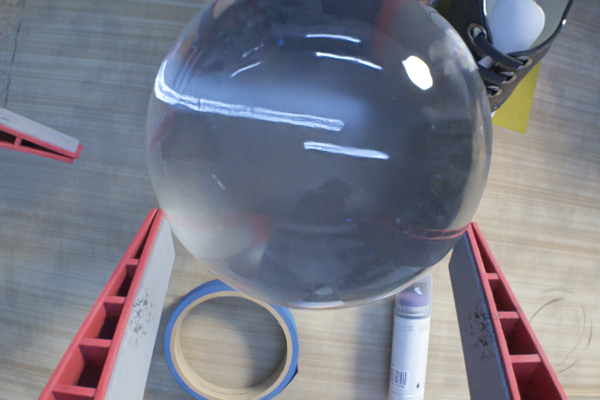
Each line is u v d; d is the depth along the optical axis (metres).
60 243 0.351
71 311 0.357
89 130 0.342
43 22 0.330
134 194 0.349
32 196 0.345
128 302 0.126
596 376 0.384
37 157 0.342
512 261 0.367
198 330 0.363
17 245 0.349
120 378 0.114
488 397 0.119
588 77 0.352
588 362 0.382
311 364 0.370
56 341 0.360
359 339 0.369
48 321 0.357
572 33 0.347
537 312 0.373
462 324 0.146
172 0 0.333
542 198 0.362
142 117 0.342
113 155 0.345
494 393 0.116
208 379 0.368
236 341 0.365
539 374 0.116
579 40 0.348
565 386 0.383
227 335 0.364
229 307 0.362
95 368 0.122
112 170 0.346
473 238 0.148
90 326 0.121
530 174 0.359
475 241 0.147
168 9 0.334
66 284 0.355
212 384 0.368
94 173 0.346
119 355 0.115
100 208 0.349
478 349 0.130
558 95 0.353
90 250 0.352
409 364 0.347
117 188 0.348
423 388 0.356
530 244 0.366
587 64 0.351
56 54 0.334
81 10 0.331
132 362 0.123
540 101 0.353
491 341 0.122
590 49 0.349
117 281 0.133
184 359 0.364
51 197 0.346
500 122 0.353
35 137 0.179
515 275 0.368
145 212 0.351
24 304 0.355
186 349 0.364
